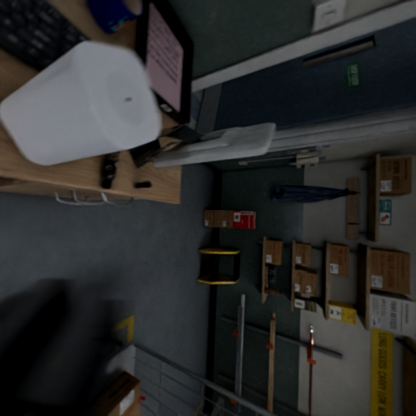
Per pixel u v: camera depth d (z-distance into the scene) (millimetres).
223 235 2747
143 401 1636
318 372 2102
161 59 649
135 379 1184
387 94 1434
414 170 1821
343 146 1742
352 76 1606
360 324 1952
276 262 2125
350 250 1998
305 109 1709
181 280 2116
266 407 2196
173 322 2000
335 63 1724
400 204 1856
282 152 1964
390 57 1516
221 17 681
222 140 434
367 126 1494
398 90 1409
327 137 1621
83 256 1154
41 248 966
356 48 2099
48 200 988
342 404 1986
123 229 1409
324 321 2102
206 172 2601
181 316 2133
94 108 211
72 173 417
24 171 345
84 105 214
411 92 1365
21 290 901
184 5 649
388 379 1825
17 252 885
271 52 798
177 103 737
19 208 887
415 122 1362
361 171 2017
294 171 2335
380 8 630
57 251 1030
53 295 62
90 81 206
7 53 322
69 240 1082
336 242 2089
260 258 2475
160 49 644
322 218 2165
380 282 1695
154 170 648
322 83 1717
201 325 2577
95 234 1218
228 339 2624
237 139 439
